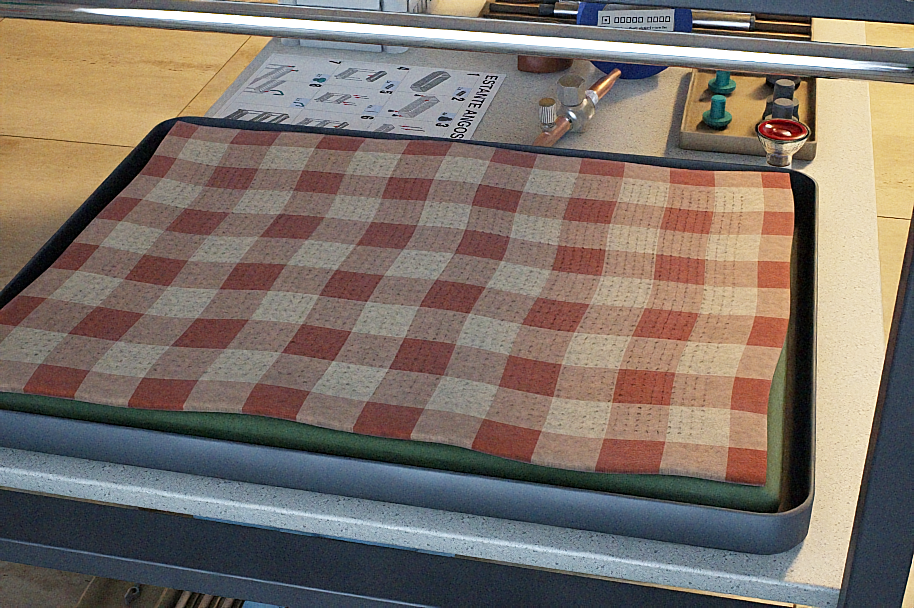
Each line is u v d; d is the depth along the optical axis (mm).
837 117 1380
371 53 1538
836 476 916
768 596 843
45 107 2194
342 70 1498
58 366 969
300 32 564
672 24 1433
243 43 2406
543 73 1483
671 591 855
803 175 1205
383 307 1029
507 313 1020
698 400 925
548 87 1452
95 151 2058
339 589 861
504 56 1524
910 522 747
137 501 924
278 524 905
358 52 1541
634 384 942
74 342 996
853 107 1400
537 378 950
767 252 1084
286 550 891
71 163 2026
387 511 895
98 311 1031
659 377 949
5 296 1066
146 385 948
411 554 886
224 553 890
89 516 922
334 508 898
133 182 1201
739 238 1104
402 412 917
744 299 1027
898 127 2083
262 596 877
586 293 1041
